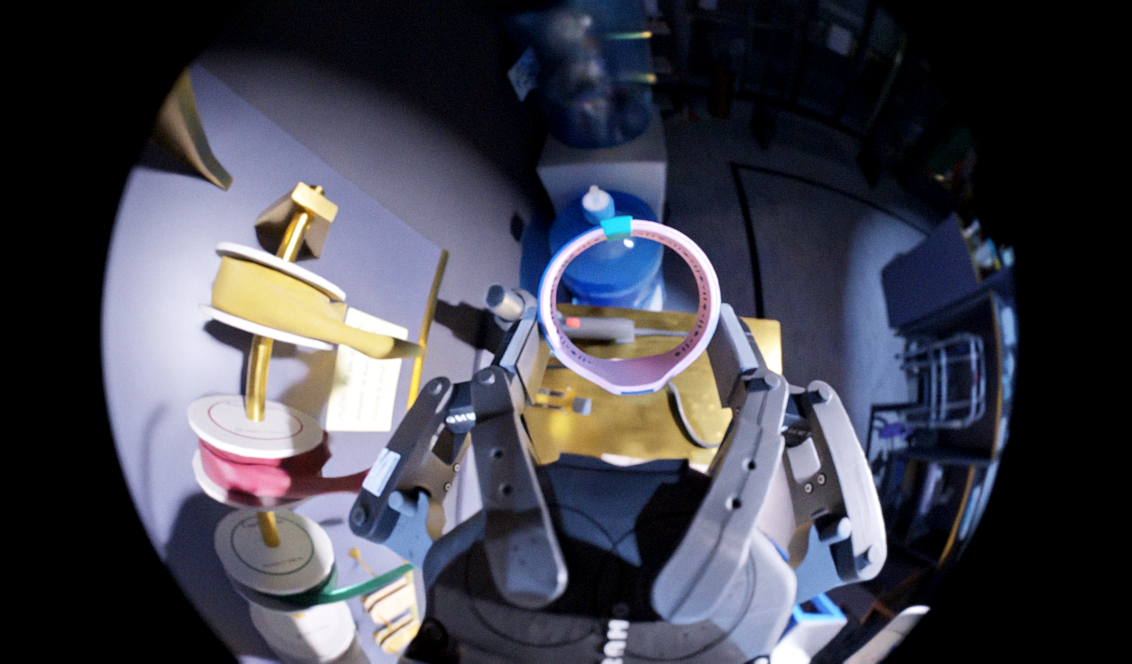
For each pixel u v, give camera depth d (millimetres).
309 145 132
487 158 430
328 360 193
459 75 289
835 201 1132
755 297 1246
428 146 289
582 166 530
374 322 248
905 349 723
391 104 204
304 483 73
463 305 434
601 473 52
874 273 944
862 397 864
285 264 71
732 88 1234
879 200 943
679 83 1662
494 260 513
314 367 177
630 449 455
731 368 72
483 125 392
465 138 357
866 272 976
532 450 70
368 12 86
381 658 116
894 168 800
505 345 99
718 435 413
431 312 334
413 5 130
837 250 1091
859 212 1035
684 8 827
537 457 76
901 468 487
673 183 1551
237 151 56
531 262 685
